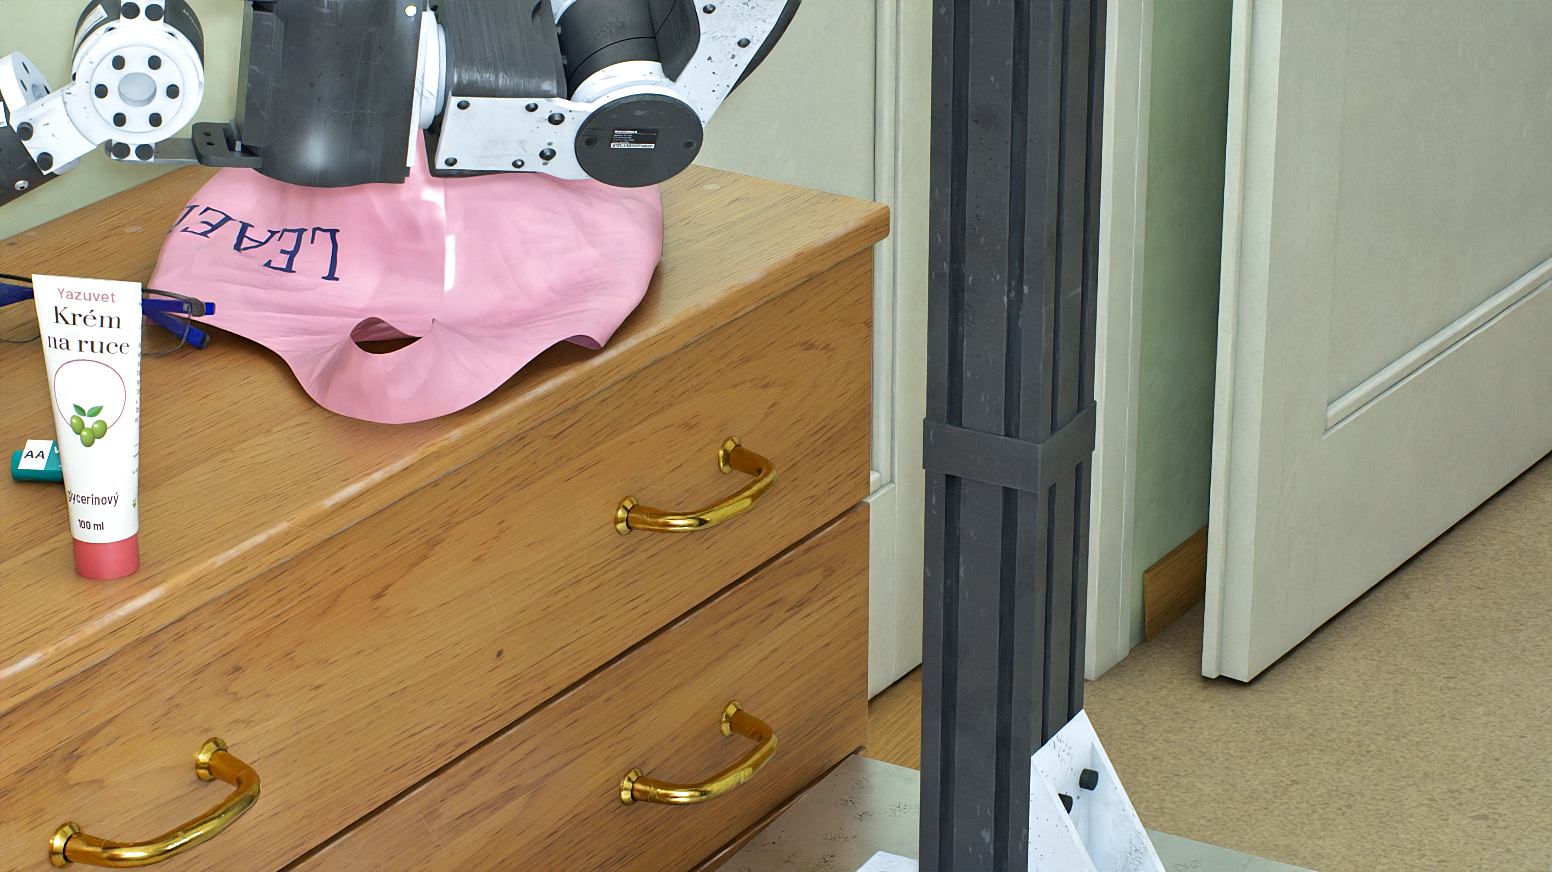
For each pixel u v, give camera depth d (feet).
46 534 5.610
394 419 5.989
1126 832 6.243
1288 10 10.257
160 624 5.447
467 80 5.354
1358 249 11.101
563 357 6.267
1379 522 11.531
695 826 6.917
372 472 5.824
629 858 6.745
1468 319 11.805
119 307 5.336
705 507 6.489
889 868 6.807
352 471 5.828
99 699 5.421
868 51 10.228
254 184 6.709
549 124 5.440
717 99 5.493
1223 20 10.893
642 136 5.476
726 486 6.757
